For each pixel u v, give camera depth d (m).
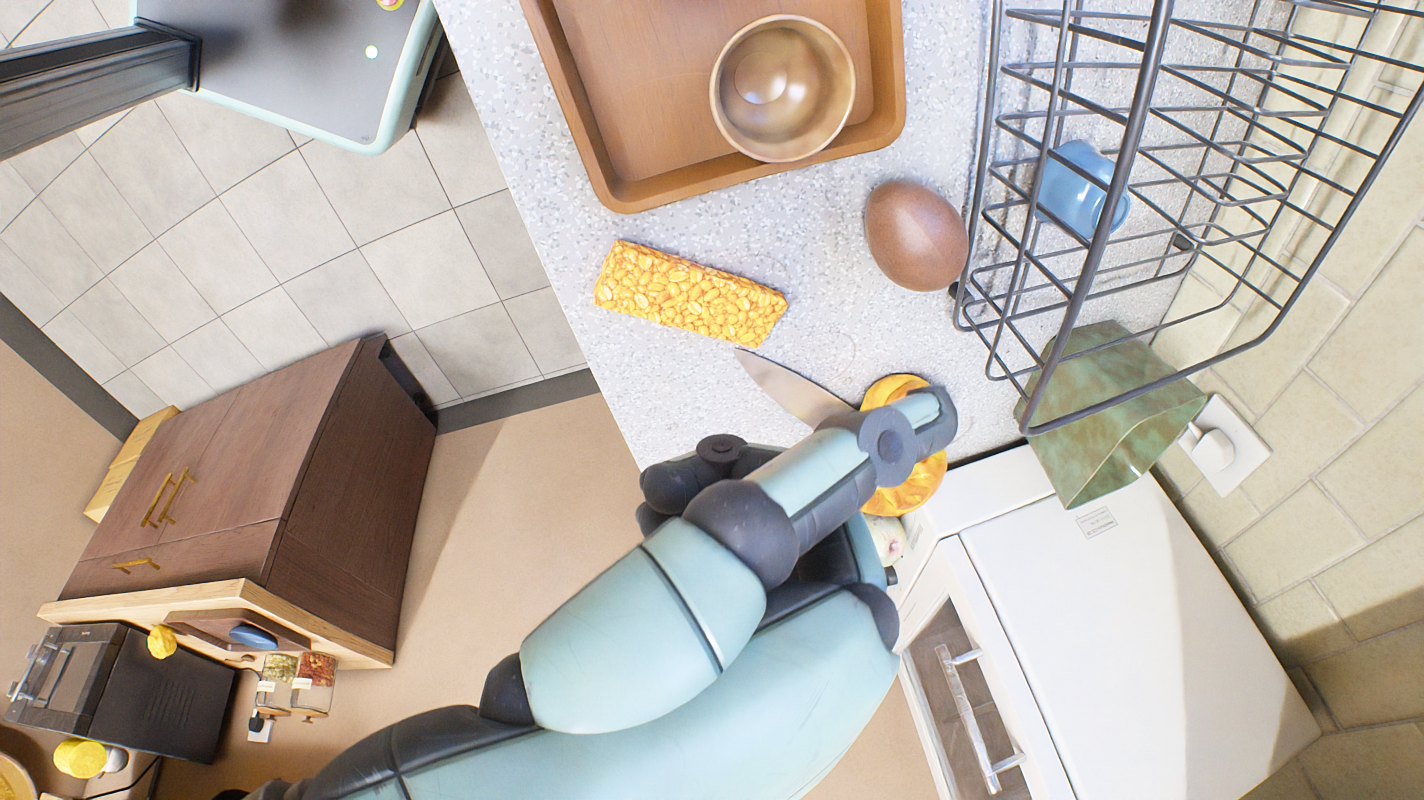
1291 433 0.271
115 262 0.858
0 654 0.587
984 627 0.388
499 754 0.051
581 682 0.059
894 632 0.076
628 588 0.069
